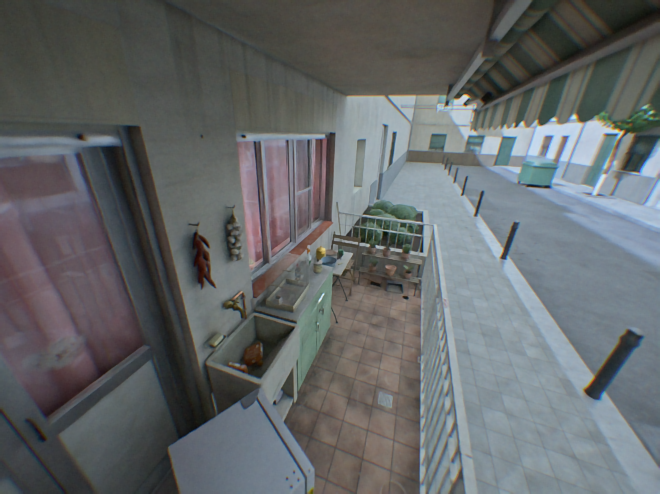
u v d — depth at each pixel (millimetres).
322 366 2529
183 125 1157
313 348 2467
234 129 1473
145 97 982
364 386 2344
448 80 2223
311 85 2323
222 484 1002
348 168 4075
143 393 1455
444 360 1603
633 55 585
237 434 1168
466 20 1067
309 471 1051
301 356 2150
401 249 4208
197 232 1273
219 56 1284
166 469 1704
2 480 940
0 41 634
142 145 1014
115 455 1356
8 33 644
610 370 2176
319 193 3513
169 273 1275
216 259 1512
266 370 1538
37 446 1017
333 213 3693
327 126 2876
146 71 969
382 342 2845
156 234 1194
